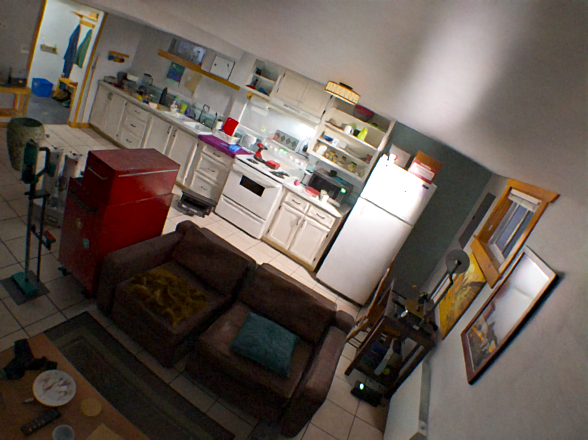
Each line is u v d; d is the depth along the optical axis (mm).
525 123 850
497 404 1319
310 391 1854
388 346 2874
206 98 5091
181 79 5191
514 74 562
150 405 1824
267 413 1999
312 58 1996
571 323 1140
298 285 2525
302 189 4283
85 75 4772
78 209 2100
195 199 4306
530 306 1503
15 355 1254
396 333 3029
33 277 2174
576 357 1002
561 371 1040
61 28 5695
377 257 3856
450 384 1926
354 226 3889
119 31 4879
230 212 4550
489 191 3626
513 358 1430
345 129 4151
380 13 642
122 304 2132
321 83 4153
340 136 4475
